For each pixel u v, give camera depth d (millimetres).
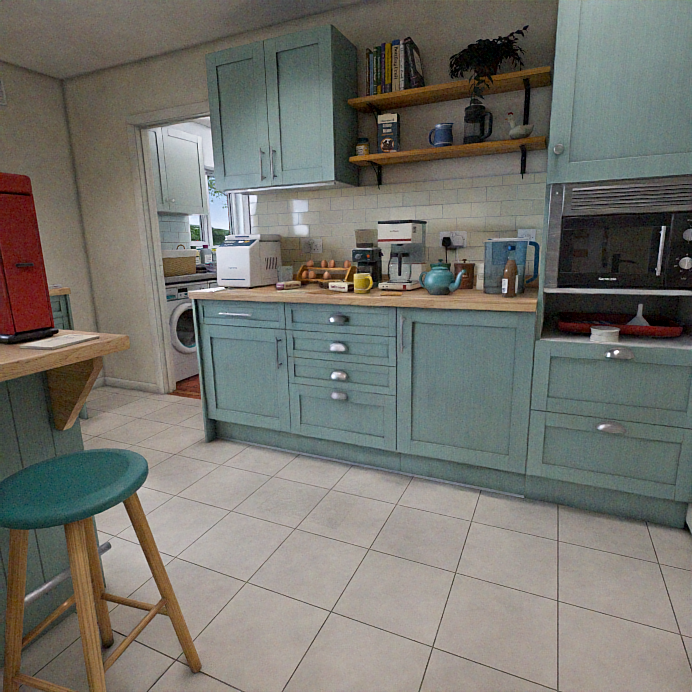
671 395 1691
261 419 2526
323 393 2320
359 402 2243
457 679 1215
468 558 1677
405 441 2182
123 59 3059
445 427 2090
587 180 1655
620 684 1191
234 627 1396
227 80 2479
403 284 2266
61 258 3499
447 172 2401
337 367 2254
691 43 1466
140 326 3597
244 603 1489
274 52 2325
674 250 1598
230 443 2701
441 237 2466
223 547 1769
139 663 1282
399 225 2209
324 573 1617
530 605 1455
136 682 1227
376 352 2157
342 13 2457
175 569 1654
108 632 1318
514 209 2295
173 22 2571
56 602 1413
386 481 2231
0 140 3066
